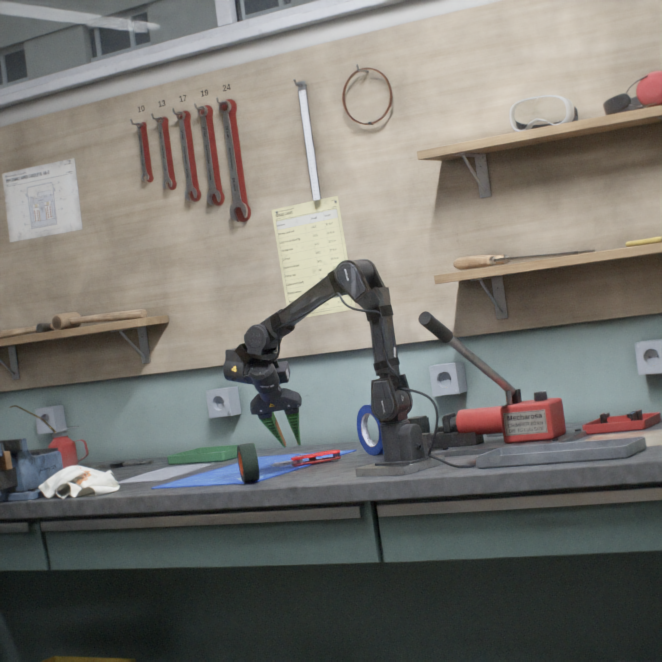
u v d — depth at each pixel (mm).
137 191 4056
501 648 3623
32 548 3464
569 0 3365
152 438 4131
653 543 2668
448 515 2883
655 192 3301
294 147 3783
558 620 3537
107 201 4114
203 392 4025
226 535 3164
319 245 3769
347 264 3009
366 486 2925
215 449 3935
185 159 3933
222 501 3110
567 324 3464
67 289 4216
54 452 3567
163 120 3986
